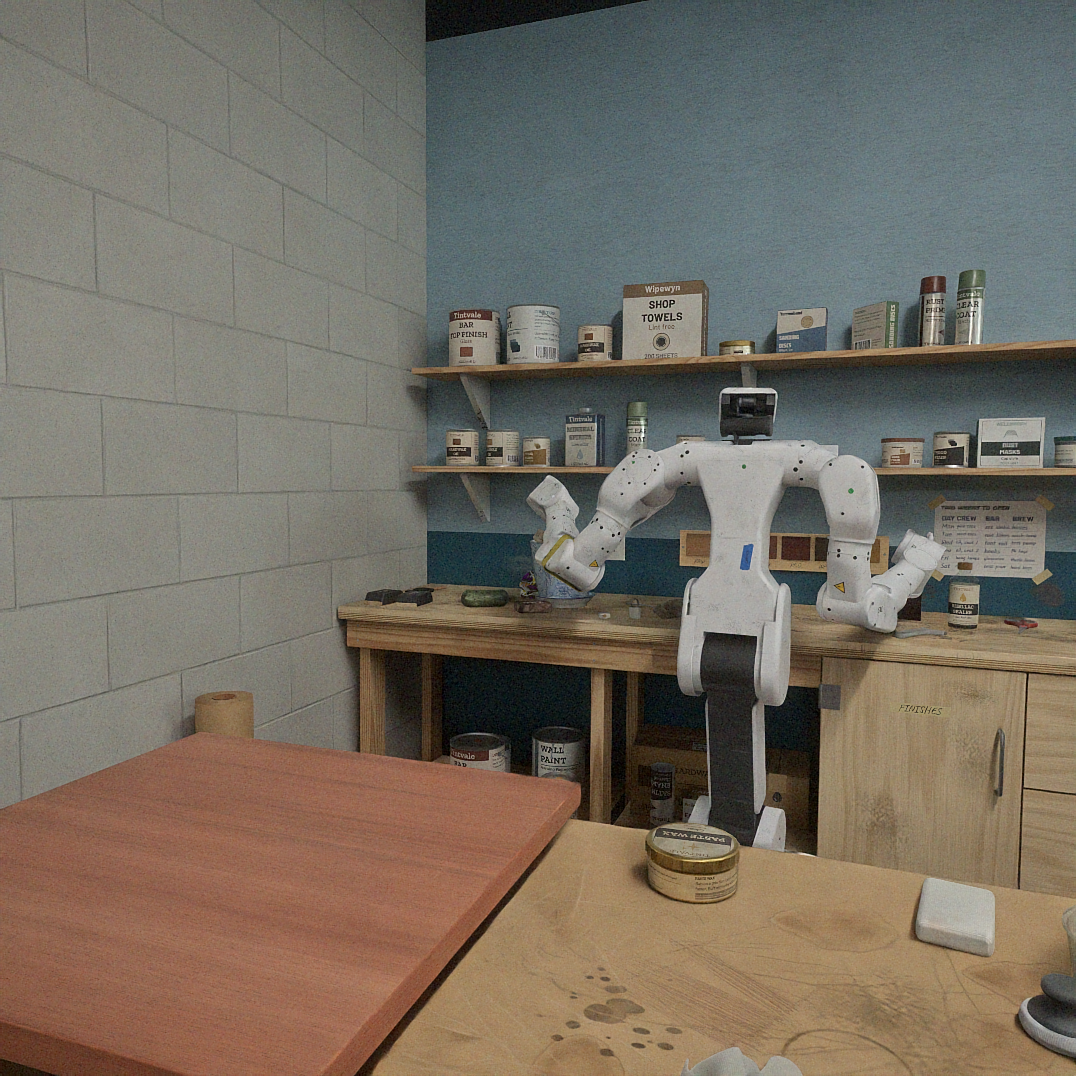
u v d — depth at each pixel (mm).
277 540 2317
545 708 3010
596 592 2917
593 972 825
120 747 1846
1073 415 2407
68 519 1705
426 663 3015
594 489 2895
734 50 2651
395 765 1158
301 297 2382
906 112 2500
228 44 2088
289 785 1082
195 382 2014
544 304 2720
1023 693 1967
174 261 1943
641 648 2288
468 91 2957
